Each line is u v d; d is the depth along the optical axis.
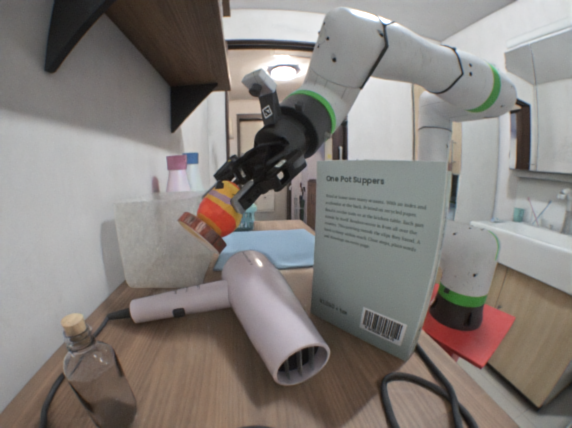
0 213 0.151
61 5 0.161
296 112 0.315
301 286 0.370
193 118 1.044
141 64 0.443
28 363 0.160
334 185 0.236
